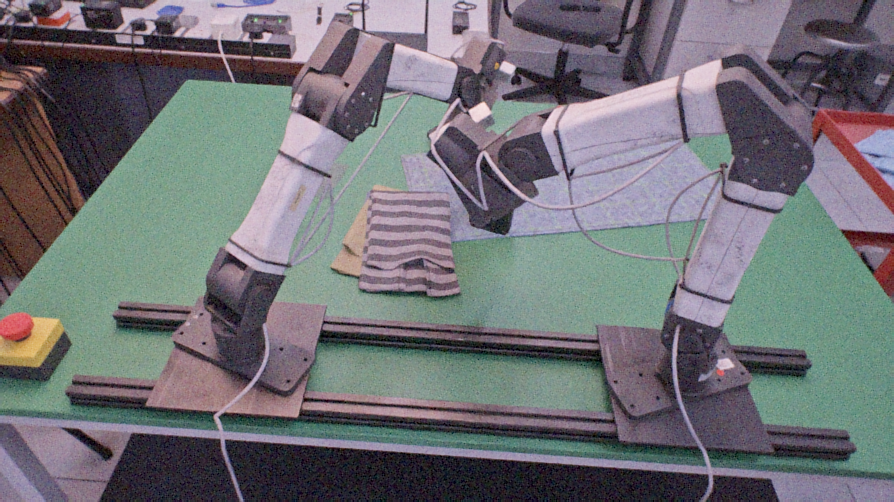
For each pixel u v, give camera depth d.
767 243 1.124
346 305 0.955
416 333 0.878
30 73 1.492
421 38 1.647
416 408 0.788
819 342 0.943
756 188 0.574
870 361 0.918
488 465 1.316
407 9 1.892
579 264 1.055
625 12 2.490
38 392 0.809
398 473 1.292
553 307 0.973
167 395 0.773
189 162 1.236
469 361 0.882
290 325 0.871
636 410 0.777
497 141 0.733
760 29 2.641
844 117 1.333
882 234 1.539
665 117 0.591
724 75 0.540
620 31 2.577
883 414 0.846
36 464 0.960
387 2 1.931
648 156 0.610
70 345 0.867
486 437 0.789
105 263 1.001
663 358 0.804
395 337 0.877
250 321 0.750
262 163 1.246
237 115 1.389
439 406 0.786
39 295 0.941
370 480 1.277
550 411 0.788
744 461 0.780
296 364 0.807
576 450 0.782
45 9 1.505
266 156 1.266
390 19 1.822
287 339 0.851
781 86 0.574
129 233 1.061
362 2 1.634
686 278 0.706
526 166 0.676
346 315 0.939
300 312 0.891
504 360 0.887
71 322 0.903
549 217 1.146
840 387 0.878
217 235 1.068
